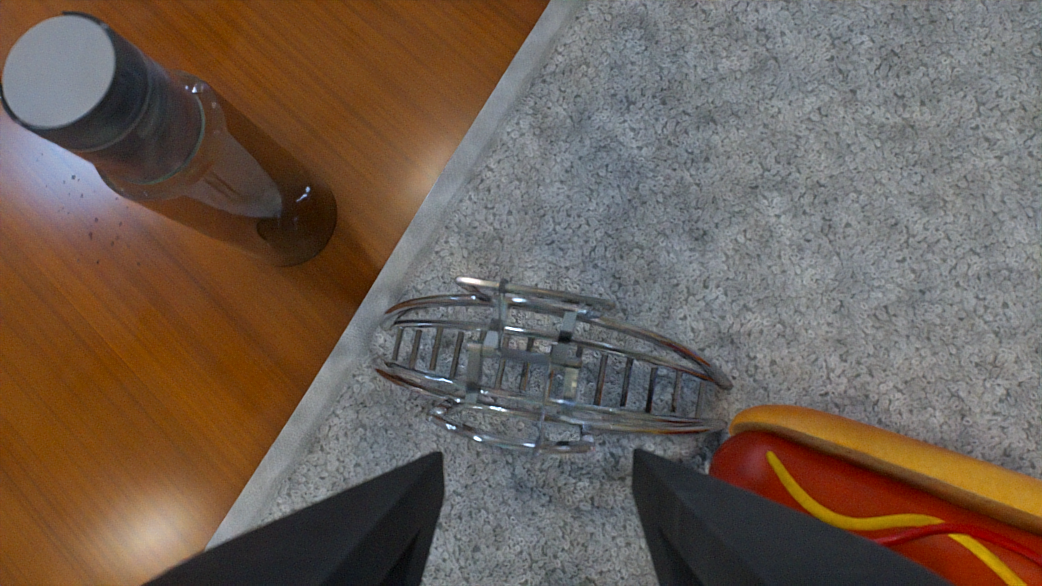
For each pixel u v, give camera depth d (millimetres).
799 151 217
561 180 225
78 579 227
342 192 239
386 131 241
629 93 228
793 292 209
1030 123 209
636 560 201
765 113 221
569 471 208
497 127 231
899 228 208
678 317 212
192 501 227
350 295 232
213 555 88
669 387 209
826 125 217
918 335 202
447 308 222
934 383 199
